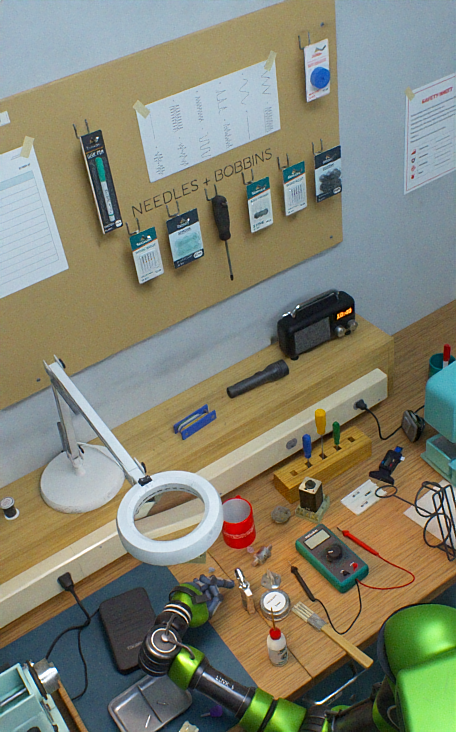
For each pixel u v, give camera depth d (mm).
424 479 2001
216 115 1694
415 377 2287
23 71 1444
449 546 1824
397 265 2301
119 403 1968
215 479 1931
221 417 1974
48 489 1832
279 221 1944
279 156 1845
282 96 1767
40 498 1847
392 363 2170
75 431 1934
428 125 2084
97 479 1833
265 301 2075
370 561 1839
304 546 1850
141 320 1857
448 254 2409
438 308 2517
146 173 1671
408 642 1047
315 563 1821
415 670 992
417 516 1917
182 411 2009
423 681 980
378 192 2109
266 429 2008
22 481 1895
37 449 1896
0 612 1746
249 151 1791
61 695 1618
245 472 1983
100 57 1511
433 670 989
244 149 1780
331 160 1885
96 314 1778
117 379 1927
